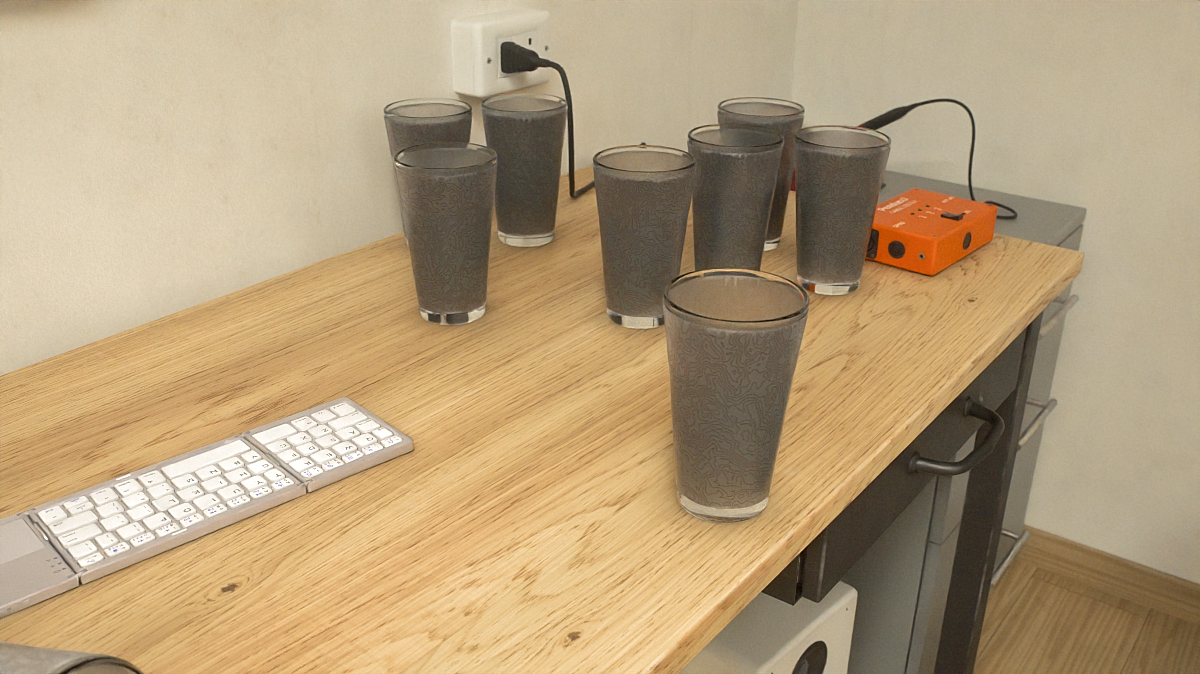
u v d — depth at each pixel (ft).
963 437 3.474
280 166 3.669
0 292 3.020
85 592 2.145
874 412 2.842
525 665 1.973
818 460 2.624
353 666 1.966
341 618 2.085
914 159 6.112
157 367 3.041
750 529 2.363
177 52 3.261
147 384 2.948
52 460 2.590
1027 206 5.502
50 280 3.128
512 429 2.747
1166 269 5.502
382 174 4.043
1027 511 6.388
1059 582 6.295
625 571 2.226
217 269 3.575
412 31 3.979
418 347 3.172
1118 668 5.641
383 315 3.377
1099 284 5.726
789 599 2.809
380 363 3.076
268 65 3.528
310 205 3.813
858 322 3.360
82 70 3.044
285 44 3.559
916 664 5.173
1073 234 5.397
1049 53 5.504
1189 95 5.186
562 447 2.669
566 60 4.716
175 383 2.955
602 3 4.810
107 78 3.108
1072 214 5.395
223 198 3.523
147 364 3.057
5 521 2.312
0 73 2.868
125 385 2.941
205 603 2.120
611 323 3.337
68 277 3.170
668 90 5.397
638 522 2.384
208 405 2.845
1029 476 6.040
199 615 2.087
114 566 2.196
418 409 2.836
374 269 3.726
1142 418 5.814
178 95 3.301
